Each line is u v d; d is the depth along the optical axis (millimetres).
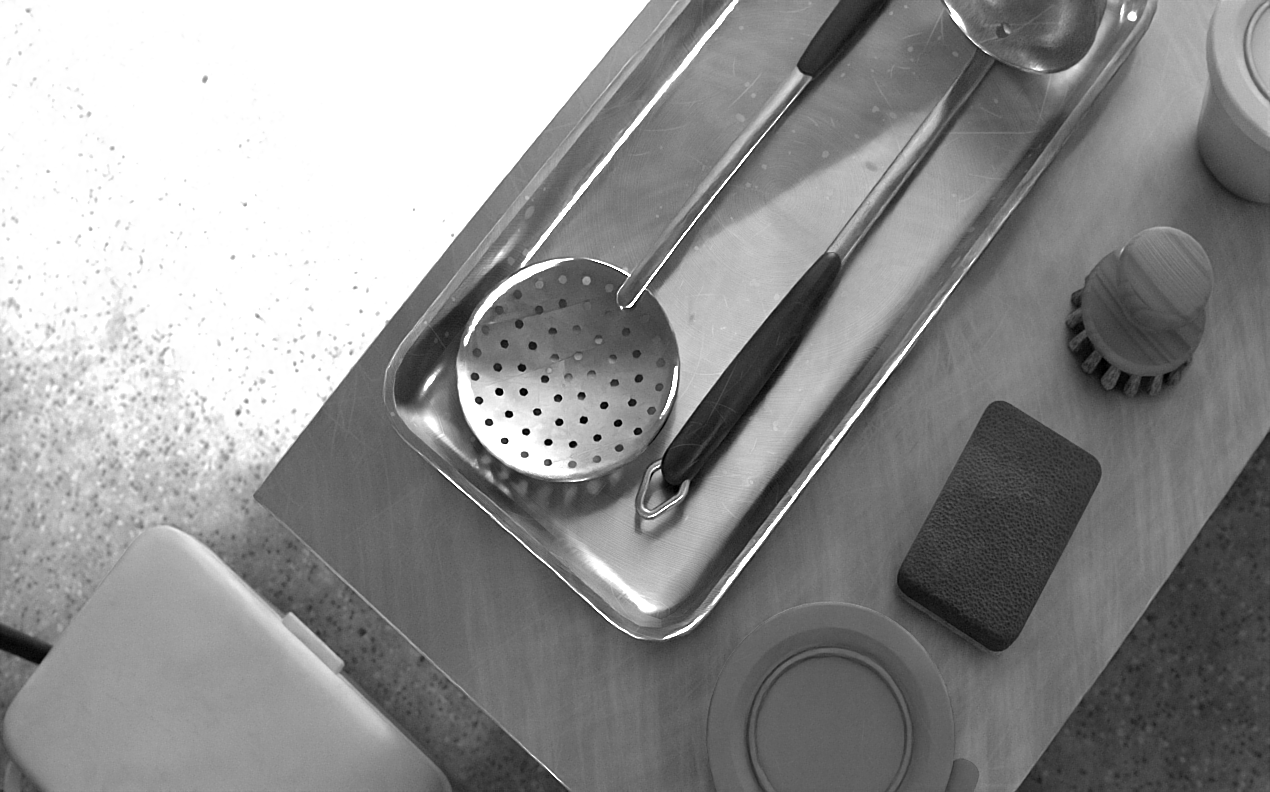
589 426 787
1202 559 1455
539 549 768
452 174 1680
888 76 789
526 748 780
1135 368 714
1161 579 726
